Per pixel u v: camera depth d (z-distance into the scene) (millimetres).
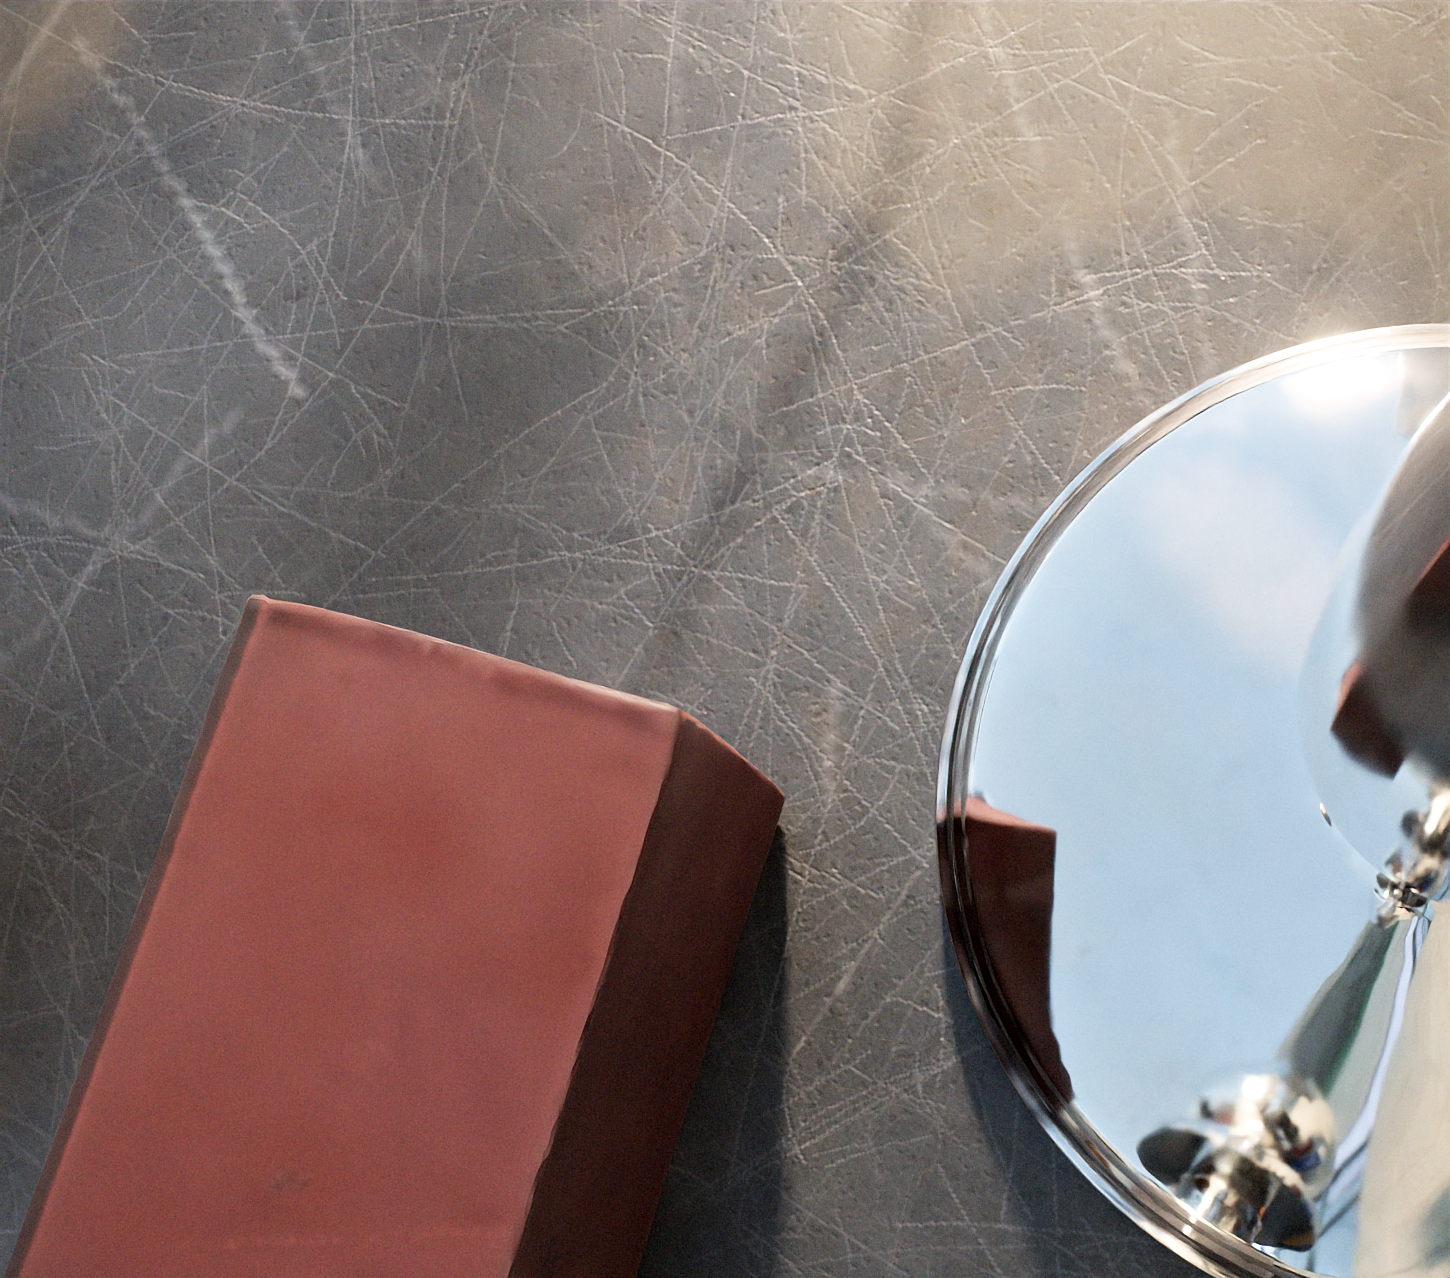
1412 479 150
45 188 315
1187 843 244
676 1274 261
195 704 291
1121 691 251
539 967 220
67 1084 282
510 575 287
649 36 301
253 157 309
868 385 283
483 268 298
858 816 270
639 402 289
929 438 280
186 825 231
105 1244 222
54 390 307
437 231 301
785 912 269
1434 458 145
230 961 226
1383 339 263
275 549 294
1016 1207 255
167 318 306
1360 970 235
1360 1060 235
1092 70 287
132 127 314
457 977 221
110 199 312
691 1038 257
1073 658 256
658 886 230
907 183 288
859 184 290
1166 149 282
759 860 265
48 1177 225
